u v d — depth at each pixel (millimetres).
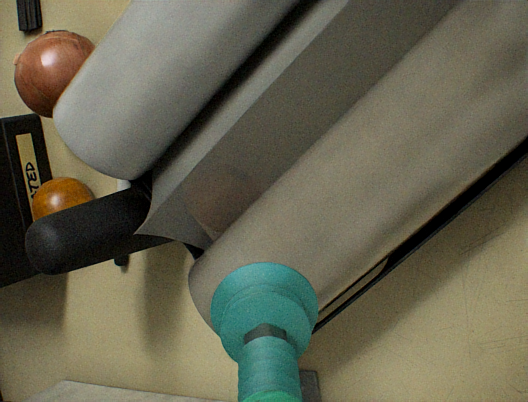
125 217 499
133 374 641
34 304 709
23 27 622
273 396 159
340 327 501
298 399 162
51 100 537
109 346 652
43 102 539
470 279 438
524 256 415
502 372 437
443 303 452
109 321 645
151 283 602
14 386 767
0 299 745
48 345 710
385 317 479
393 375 484
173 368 608
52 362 713
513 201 413
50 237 453
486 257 429
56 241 453
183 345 595
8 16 646
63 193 582
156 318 607
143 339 623
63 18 602
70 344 687
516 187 410
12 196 611
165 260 587
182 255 575
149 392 629
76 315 672
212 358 579
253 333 194
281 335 193
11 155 613
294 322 200
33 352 729
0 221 598
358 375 501
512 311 426
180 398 599
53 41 531
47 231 454
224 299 211
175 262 581
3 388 783
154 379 626
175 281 585
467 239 434
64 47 529
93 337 664
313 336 516
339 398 514
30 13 614
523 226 412
